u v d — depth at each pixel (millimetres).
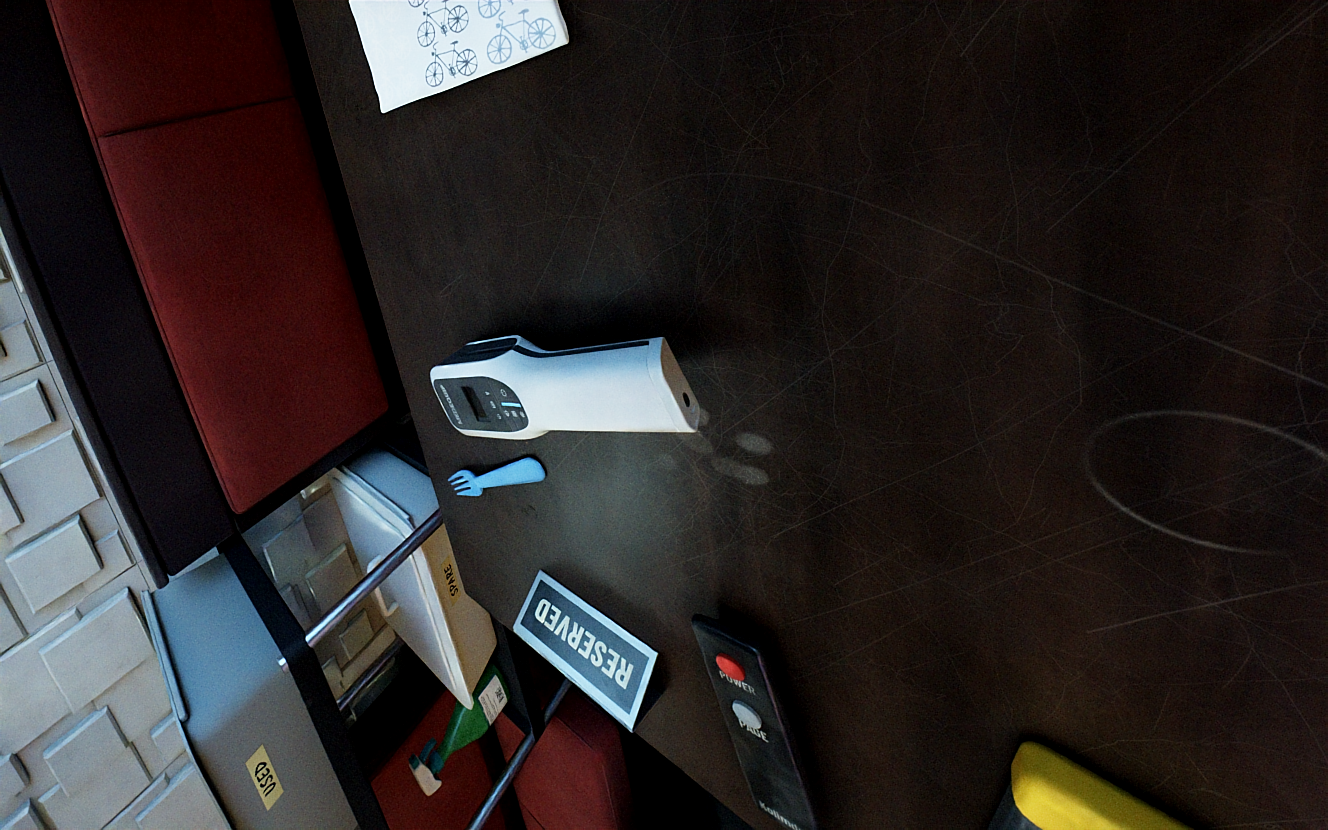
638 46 249
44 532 880
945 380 190
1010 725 202
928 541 210
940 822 237
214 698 653
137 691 952
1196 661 153
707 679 339
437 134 388
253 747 661
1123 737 173
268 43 917
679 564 328
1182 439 145
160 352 805
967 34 159
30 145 700
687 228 258
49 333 704
